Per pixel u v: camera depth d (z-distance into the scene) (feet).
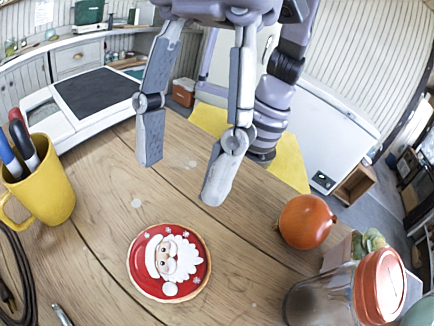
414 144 7.359
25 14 1.399
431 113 5.333
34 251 0.352
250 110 0.219
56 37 2.451
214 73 5.000
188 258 0.545
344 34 3.706
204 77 1.648
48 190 0.395
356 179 4.834
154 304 0.425
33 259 0.326
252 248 0.676
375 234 0.474
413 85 2.749
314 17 0.805
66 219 0.517
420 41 1.694
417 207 4.191
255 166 1.062
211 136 1.172
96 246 0.506
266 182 0.985
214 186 0.270
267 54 3.871
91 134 0.820
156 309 0.412
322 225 0.562
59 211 0.467
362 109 4.565
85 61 3.378
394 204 5.789
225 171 0.252
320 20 3.932
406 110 3.309
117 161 0.828
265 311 0.471
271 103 1.499
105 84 1.080
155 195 0.755
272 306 0.488
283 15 0.323
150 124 0.294
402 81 3.039
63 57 2.721
